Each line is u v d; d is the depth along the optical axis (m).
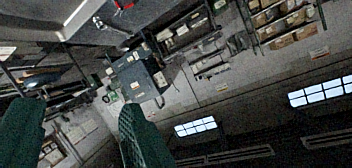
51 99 1.201
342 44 2.616
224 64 3.091
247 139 3.519
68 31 0.381
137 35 2.930
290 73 3.009
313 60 2.818
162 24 3.011
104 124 5.102
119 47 2.564
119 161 5.054
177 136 4.506
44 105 0.062
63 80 3.522
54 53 2.001
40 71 1.287
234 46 3.017
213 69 3.193
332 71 2.768
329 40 2.649
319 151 2.433
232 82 3.410
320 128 2.192
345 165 2.007
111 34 0.570
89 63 3.204
